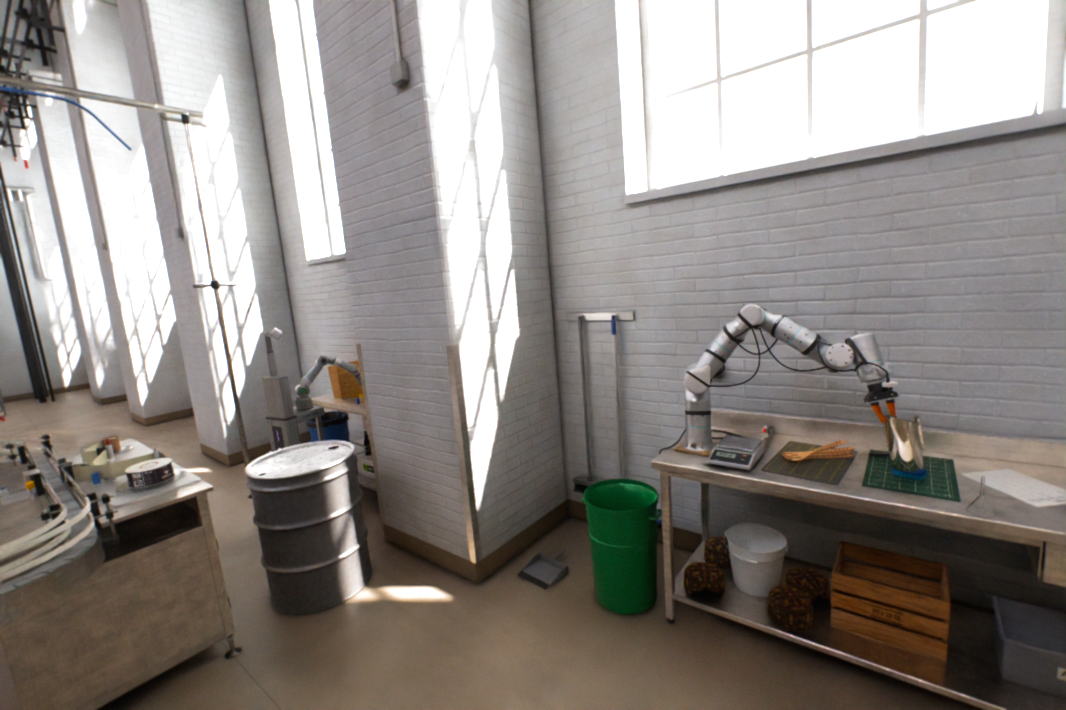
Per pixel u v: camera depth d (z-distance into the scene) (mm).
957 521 1629
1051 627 1859
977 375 2065
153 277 7936
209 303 5307
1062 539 1469
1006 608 1939
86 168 7557
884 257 2202
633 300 3041
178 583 2300
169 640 2275
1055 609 2027
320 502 2758
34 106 9357
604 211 3062
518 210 3118
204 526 2379
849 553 2280
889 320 2230
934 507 1687
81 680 2027
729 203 2585
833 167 2265
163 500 2232
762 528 2516
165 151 5065
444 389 2814
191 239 5154
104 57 7345
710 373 2274
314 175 5587
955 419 2138
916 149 2040
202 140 5202
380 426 3323
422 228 2695
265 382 3771
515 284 3117
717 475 2145
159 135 5153
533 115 3209
